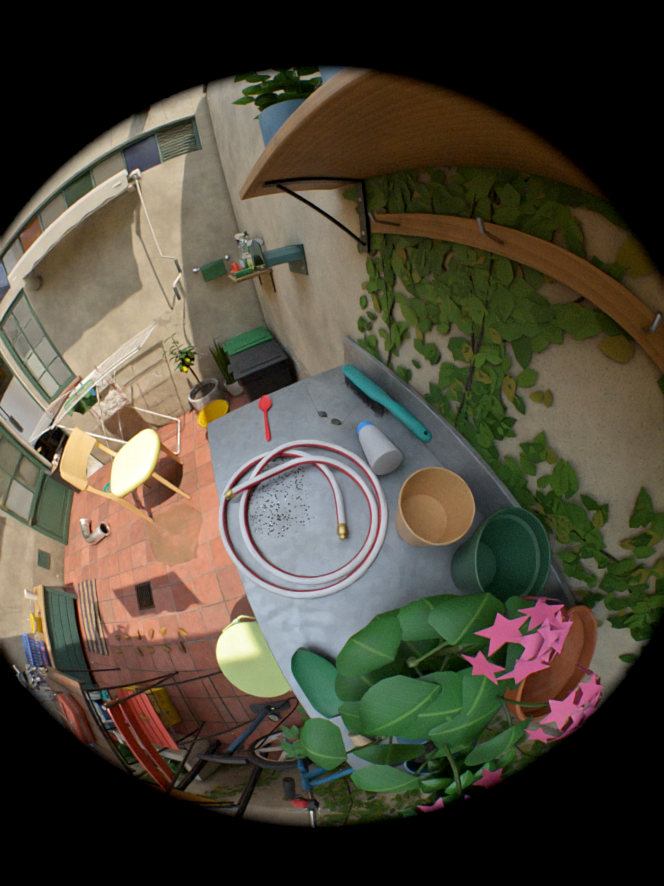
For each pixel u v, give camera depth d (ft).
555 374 0.426
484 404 0.813
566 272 0.182
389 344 1.298
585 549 0.365
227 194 2.259
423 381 1.194
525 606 0.203
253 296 4.739
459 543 0.983
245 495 1.291
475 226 0.344
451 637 0.217
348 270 1.229
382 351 1.439
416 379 1.247
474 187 0.220
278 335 4.661
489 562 0.863
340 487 1.298
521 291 0.390
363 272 1.113
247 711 1.660
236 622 2.024
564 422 0.450
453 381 0.945
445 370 0.957
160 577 3.326
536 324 0.405
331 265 1.362
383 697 0.201
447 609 0.255
